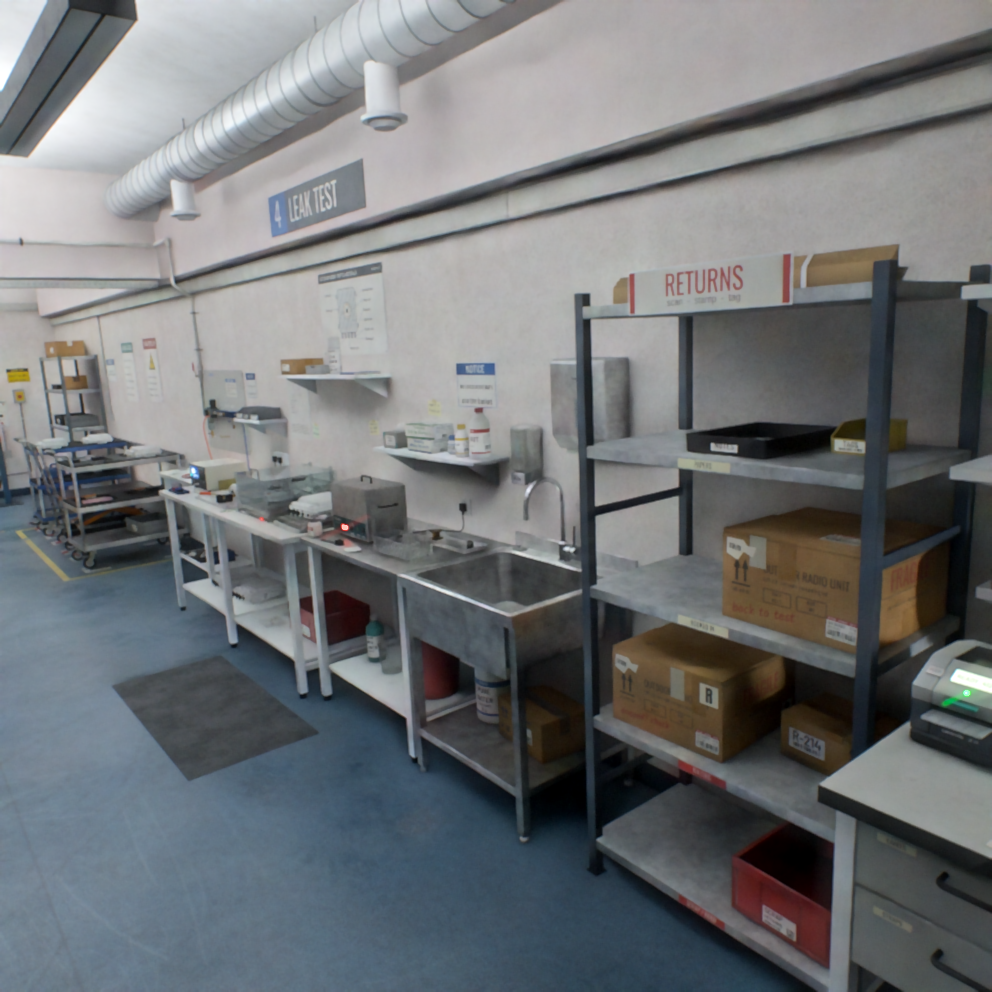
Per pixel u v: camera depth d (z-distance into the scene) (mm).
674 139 2530
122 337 8080
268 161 4519
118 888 2658
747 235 2400
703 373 2603
